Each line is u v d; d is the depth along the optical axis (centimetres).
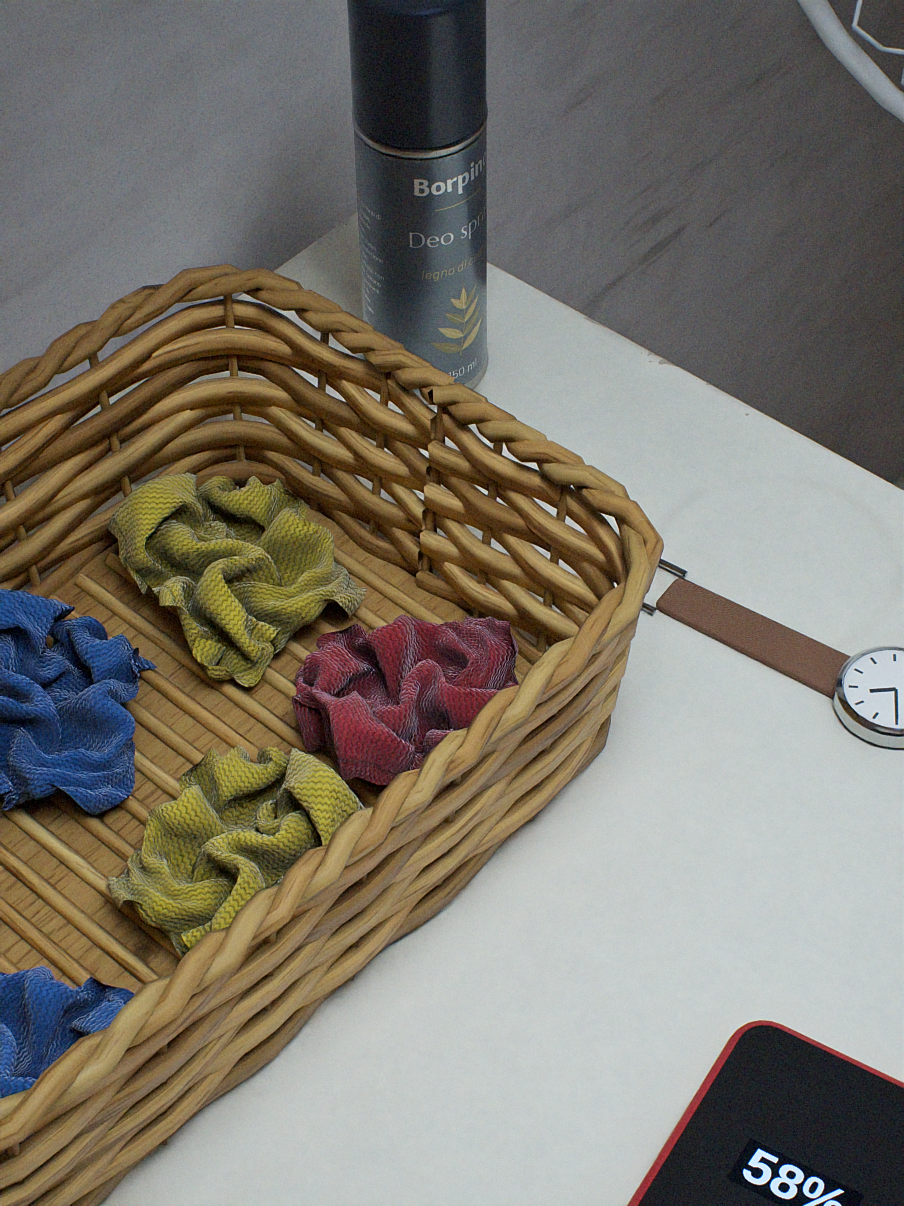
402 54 78.6
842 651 81.7
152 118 87.7
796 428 146.4
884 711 78.9
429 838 70.7
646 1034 72.0
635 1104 70.4
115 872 75.1
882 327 149.0
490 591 80.5
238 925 63.8
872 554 84.6
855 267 141.6
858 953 73.8
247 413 84.7
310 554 82.0
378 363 78.5
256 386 83.4
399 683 78.3
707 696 80.4
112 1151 66.6
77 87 83.9
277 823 74.1
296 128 94.4
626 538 73.3
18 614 77.7
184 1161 69.3
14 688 76.9
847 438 153.4
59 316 89.1
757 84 121.5
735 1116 68.9
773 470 87.3
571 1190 68.6
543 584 78.1
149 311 80.3
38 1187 63.8
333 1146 69.6
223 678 79.0
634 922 74.6
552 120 108.4
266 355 82.5
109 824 76.3
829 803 77.5
